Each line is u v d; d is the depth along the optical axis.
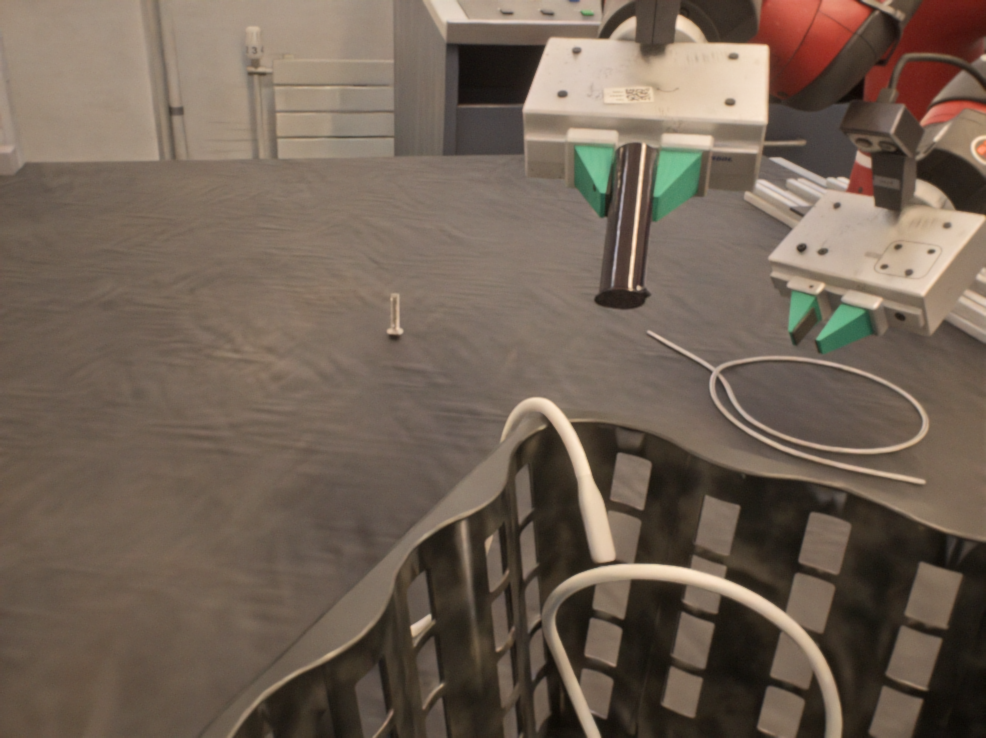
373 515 0.666
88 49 2.451
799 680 0.541
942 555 0.376
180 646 0.544
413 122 2.147
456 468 0.726
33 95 2.471
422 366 0.883
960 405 0.858
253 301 1.006
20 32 2.400
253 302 1.003
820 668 0.412
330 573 0.608
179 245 1.153
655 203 0.470
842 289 0.710
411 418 0.793
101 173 1.424
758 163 0.501
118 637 0.548
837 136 2.045
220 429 0.764
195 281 1.050
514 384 0.858
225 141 2.784
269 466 0.718
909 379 0.902
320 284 1.058
